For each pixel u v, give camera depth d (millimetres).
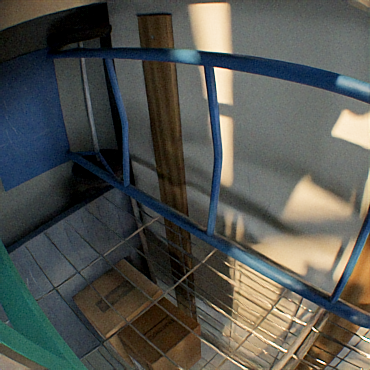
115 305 975
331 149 551
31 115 841
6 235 916
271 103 606
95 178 918
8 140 810
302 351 499
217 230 957
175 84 768
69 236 919
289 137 614
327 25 424
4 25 488
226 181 823
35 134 876
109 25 739
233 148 748
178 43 703
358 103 461
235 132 718
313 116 548
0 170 822
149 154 1034
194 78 726
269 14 497
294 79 329
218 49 631
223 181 831
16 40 697
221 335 1326
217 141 502
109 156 1013
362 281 594
